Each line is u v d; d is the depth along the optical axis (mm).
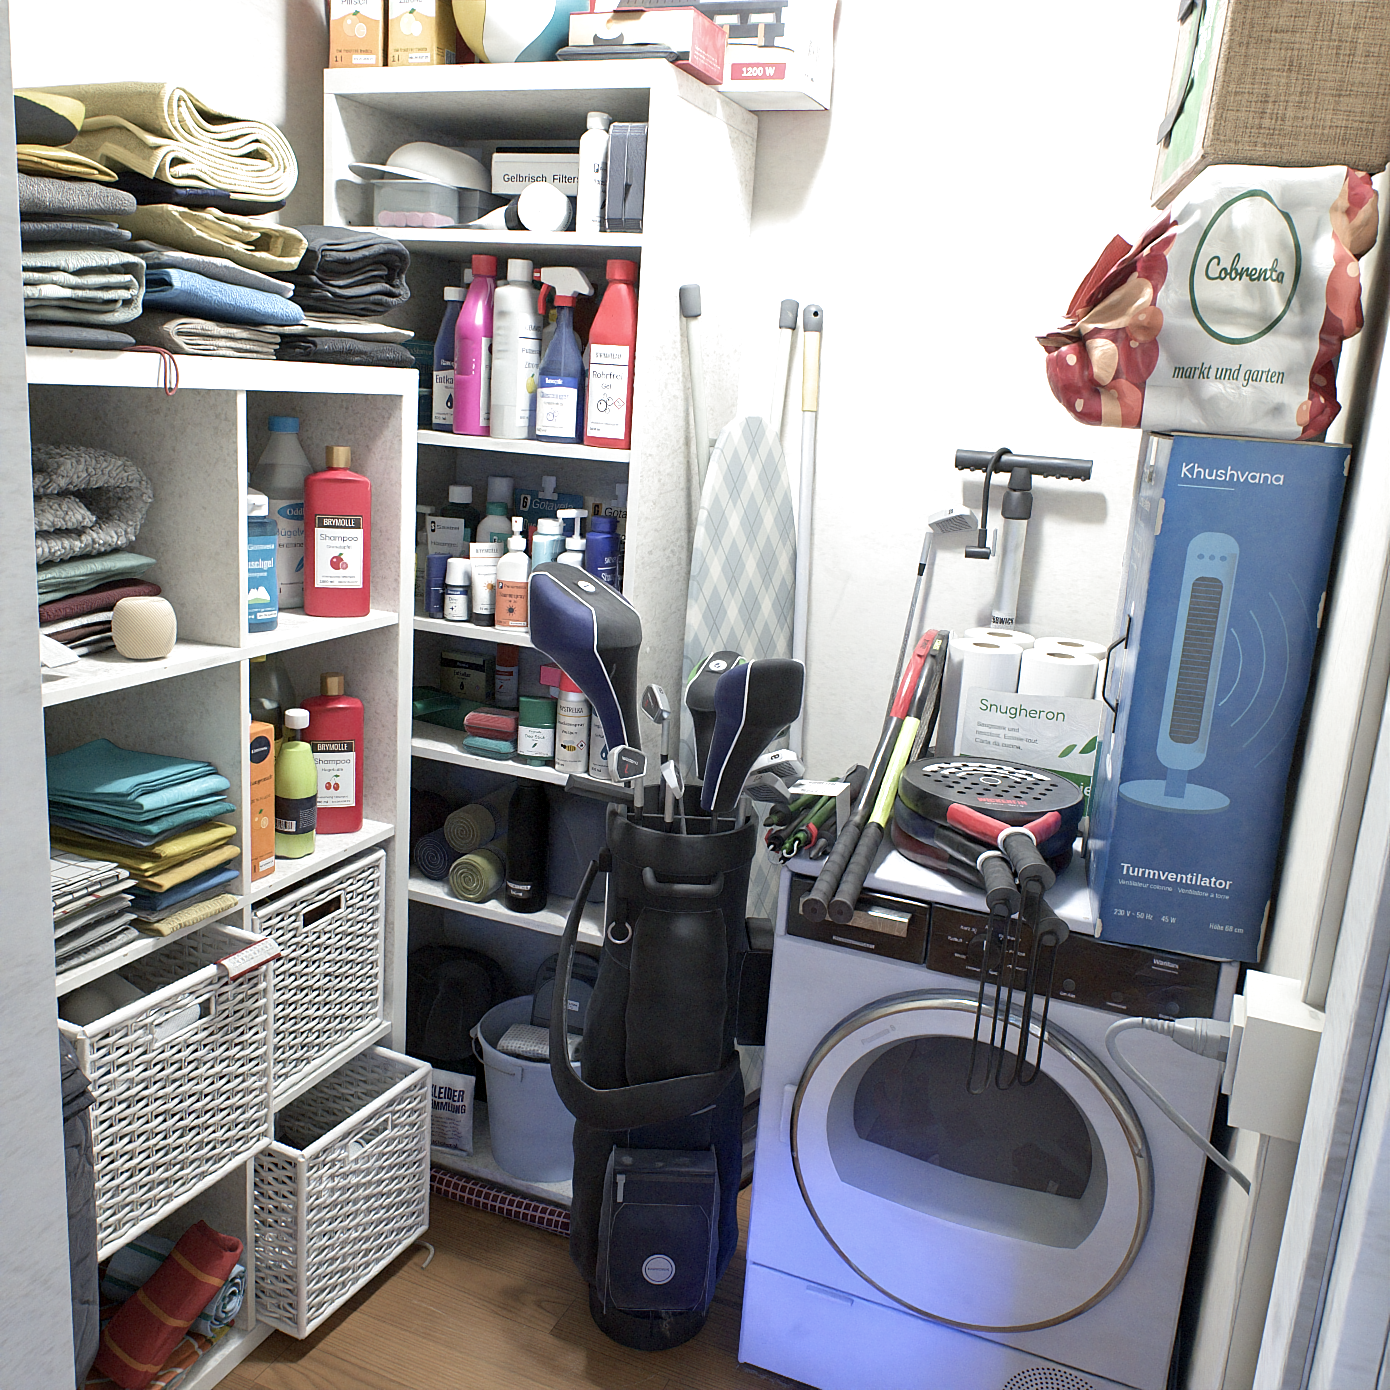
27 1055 946
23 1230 967
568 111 2117
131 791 1626
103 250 1441
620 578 2092
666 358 2045
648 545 2088
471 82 2006
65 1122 1320
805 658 2406
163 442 1723
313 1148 1916
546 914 2283
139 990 1828
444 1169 2462
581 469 2487
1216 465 1460
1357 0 1371
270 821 1880
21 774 904
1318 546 1452
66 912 1548
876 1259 1849
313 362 1811
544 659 2596
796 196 2255
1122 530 2150
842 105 2196
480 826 2346
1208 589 1489
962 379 2204
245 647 1748
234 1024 1747
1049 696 1946
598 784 1879
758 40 2029
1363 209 1359
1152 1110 1686
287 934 1937
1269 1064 941
